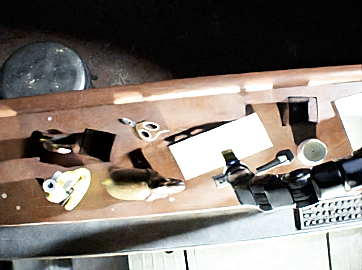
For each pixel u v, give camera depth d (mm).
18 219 1069
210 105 1098
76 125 1097
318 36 2220
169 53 2221
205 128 1091
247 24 2235
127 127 1094
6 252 1082
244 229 1081
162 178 959
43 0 2276
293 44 2216
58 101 1083
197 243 1078
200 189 1071
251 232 1079
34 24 2258
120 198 974
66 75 1444
